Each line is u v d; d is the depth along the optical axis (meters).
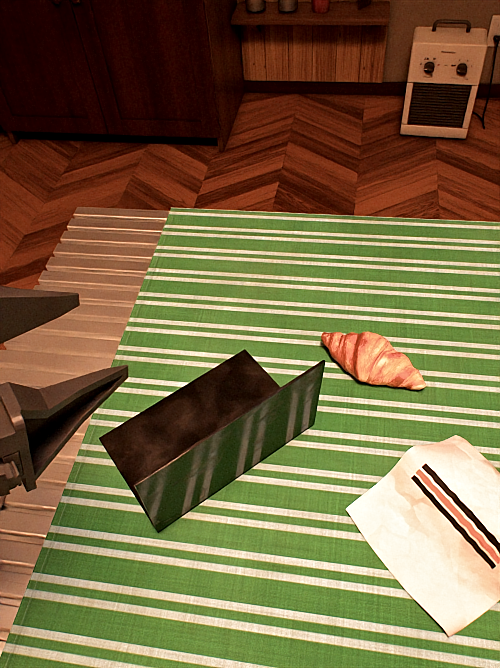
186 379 0.728
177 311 0.802
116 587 0.573
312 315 0.781
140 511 0.621
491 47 2.393
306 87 2.649
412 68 2.173
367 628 0.534
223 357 0.746
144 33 2.078
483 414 0.667
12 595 0.577
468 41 2.081
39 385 0.739
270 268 0.843
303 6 2.331
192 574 0.576
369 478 0.627
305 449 0.654
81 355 0.779
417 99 2.260
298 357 0.737
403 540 0.580
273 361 0.736
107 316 0.807
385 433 0.660
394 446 0.649
